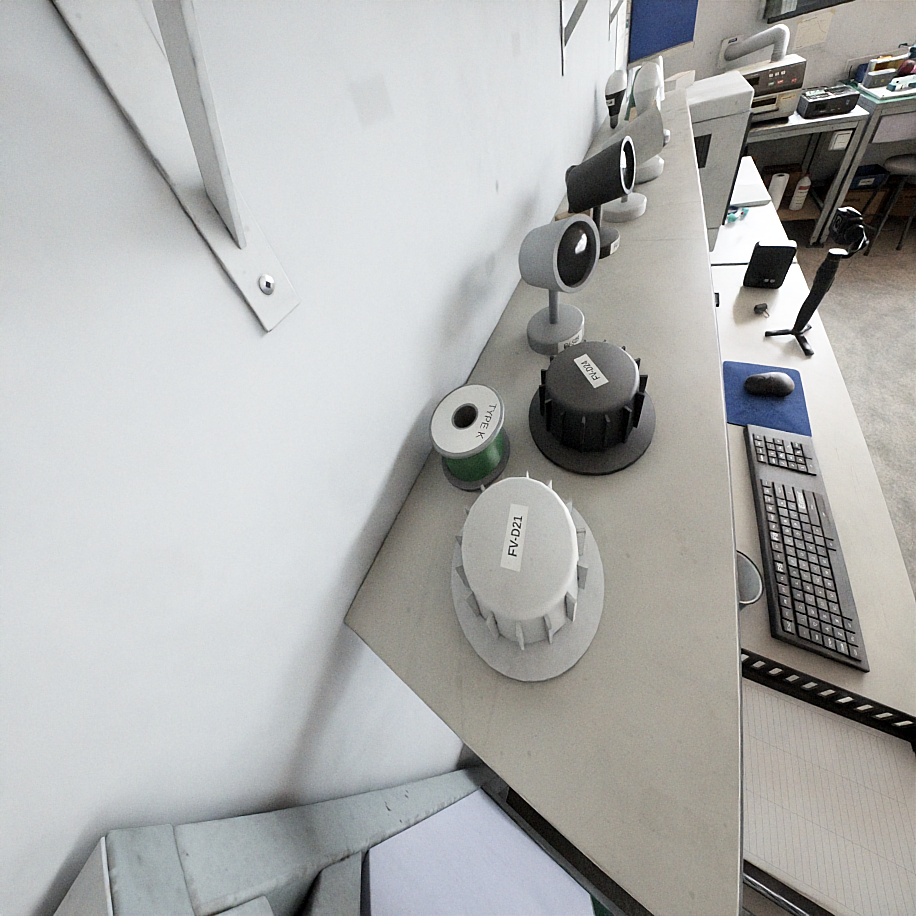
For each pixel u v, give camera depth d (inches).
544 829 35.70
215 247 4.48
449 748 18.39
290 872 5.42
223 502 5.27
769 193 80.53
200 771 5.43
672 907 3.83
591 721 5.39
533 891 11.55
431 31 7.94
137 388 4.02
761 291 36.66
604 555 7.00
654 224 15.44
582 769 5.05
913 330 53.64
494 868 11.23
